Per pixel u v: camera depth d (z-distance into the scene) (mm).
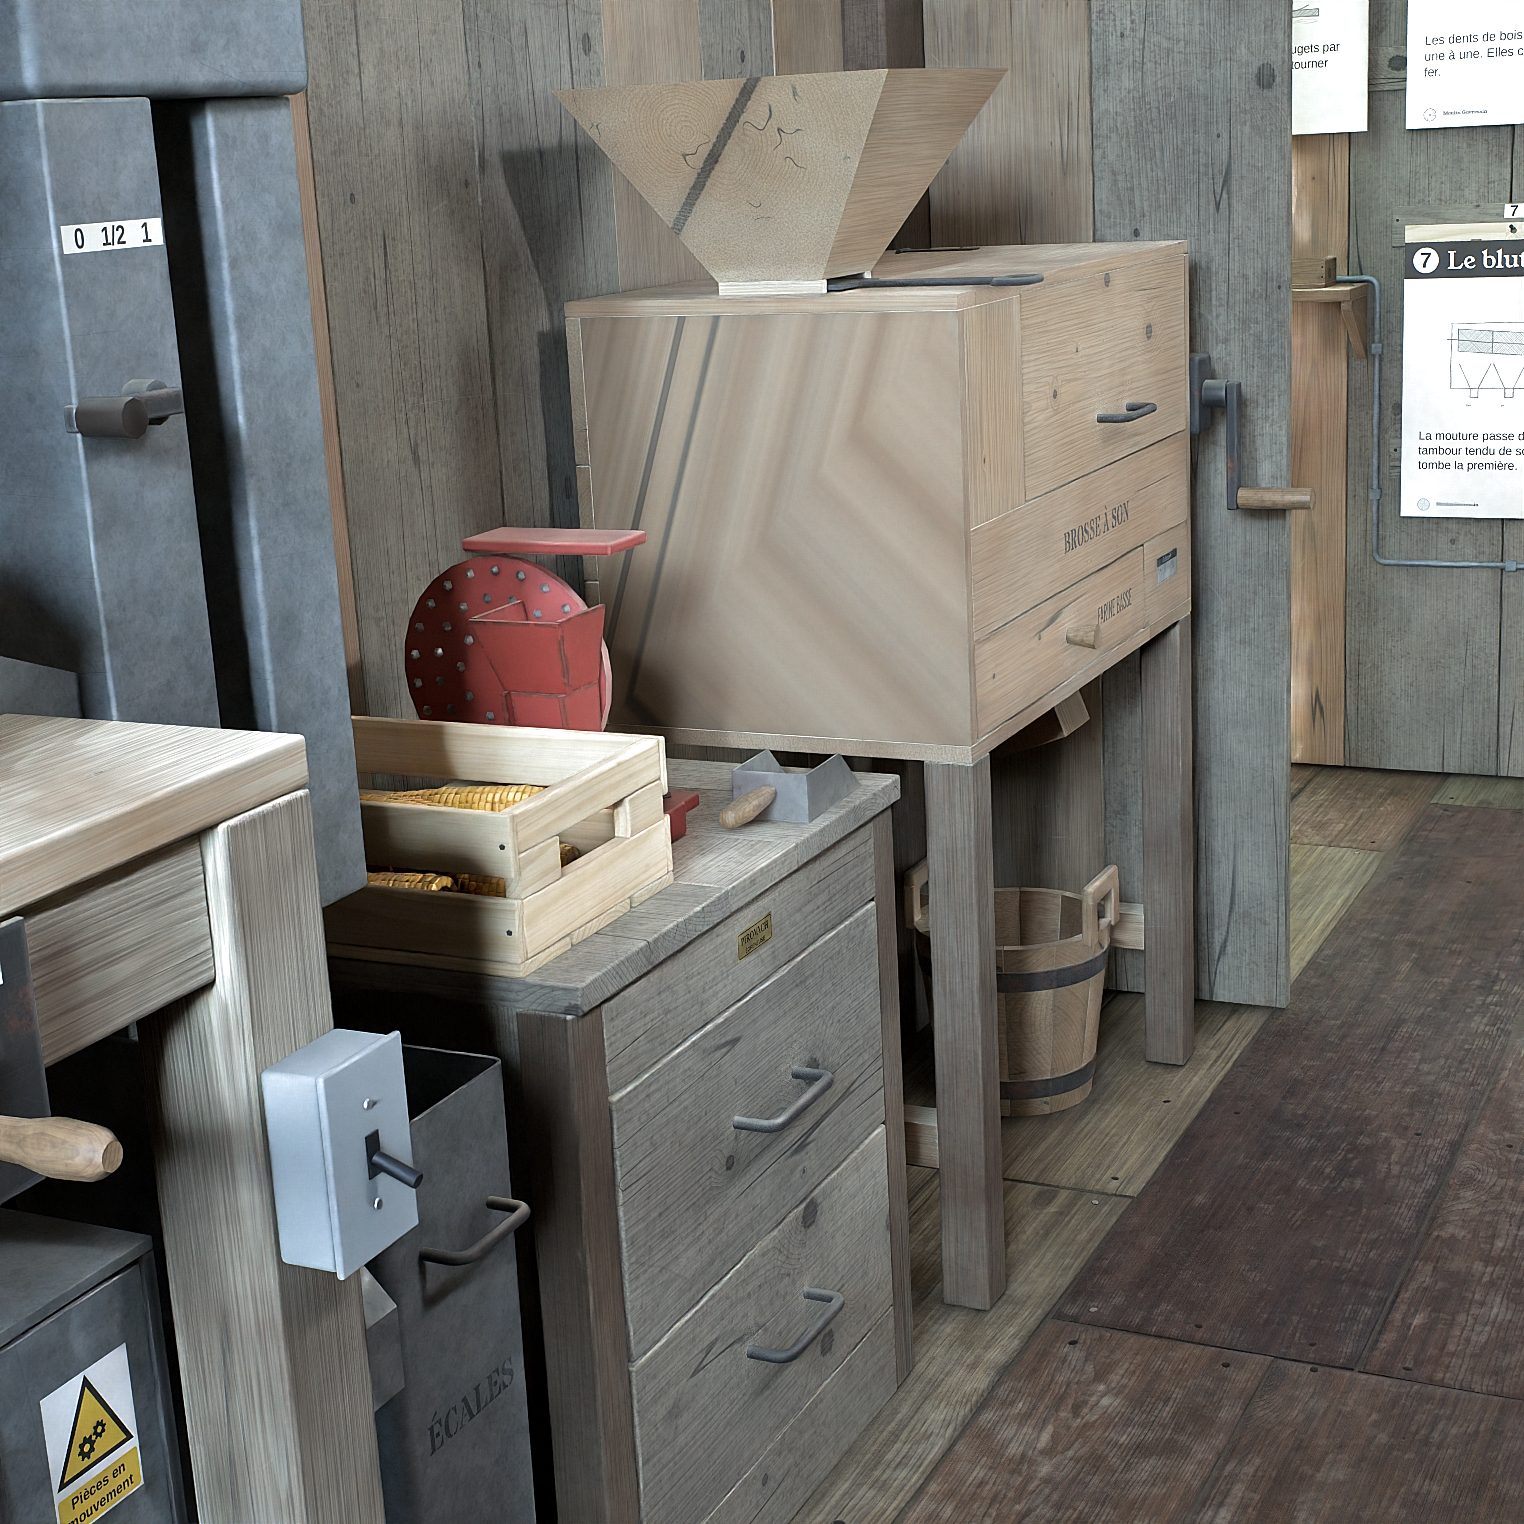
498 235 2519
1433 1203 2859
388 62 2327
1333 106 4387
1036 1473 2331
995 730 2544
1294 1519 2231
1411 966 3629
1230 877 3456
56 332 1429
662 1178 1982
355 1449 1434
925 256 3009
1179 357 3059
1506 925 3784
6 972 1134
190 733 1360
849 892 2297
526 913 1843
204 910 1299
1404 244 4406
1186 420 3105
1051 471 2649
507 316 2544
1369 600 4610
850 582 2494
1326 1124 3089
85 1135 1074
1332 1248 2753
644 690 2635
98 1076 1568
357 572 2335
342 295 2285
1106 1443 2375
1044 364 2606
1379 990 3539
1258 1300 2641
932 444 2416
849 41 3253
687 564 2572
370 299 2326
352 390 2309
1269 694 3363
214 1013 1321
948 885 2533
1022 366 2546
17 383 1451
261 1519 1405
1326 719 4706
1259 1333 2570
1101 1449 2365
